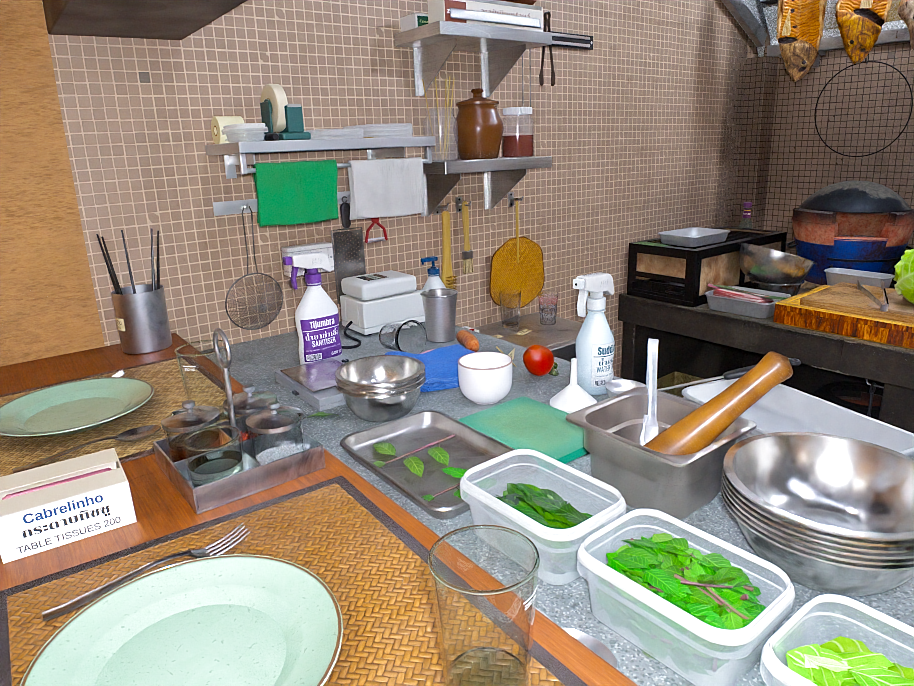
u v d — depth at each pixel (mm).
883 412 1741
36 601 554
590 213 2193
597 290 1085
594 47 2046
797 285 2144
